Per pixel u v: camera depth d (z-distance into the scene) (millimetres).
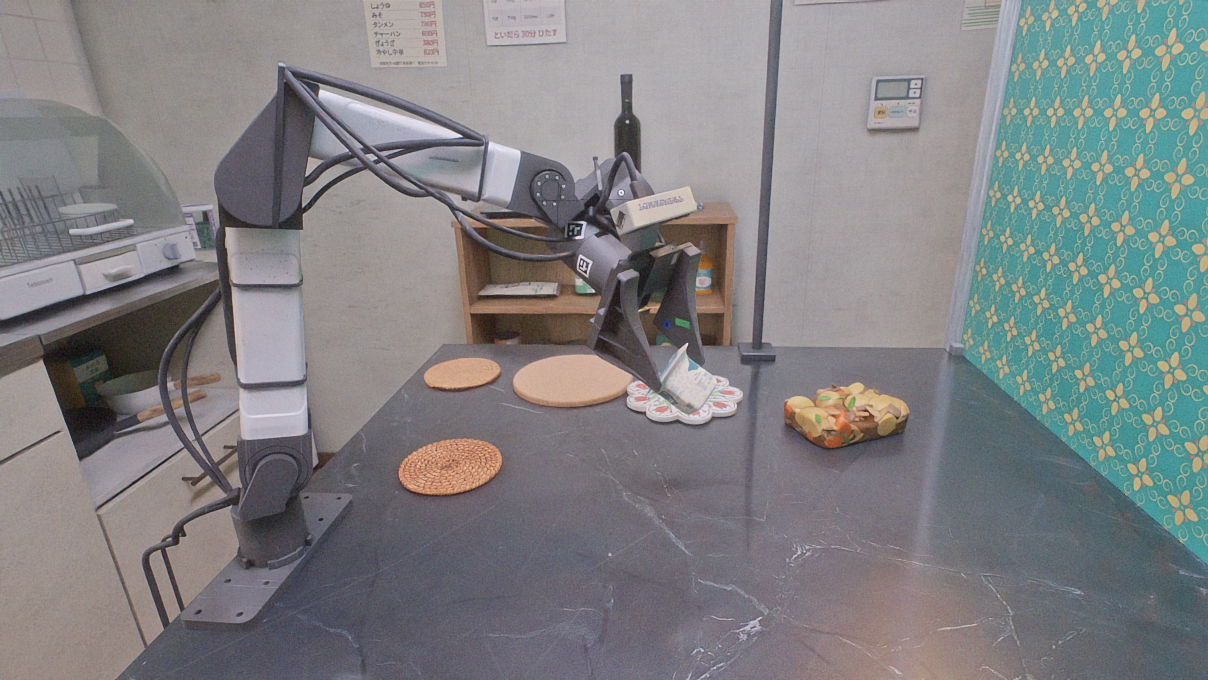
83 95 1766
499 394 1021
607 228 661
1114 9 740
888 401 859
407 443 878
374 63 1705
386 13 1658
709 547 651
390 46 1686
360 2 1657
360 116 543
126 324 1668
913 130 1633
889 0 1538
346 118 538
